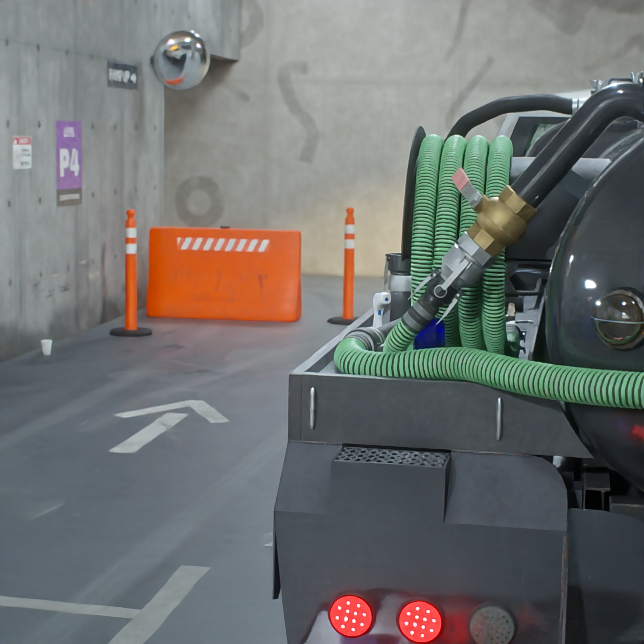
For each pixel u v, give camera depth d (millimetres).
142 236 13600
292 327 12542
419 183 3839
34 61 10732
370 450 3595
